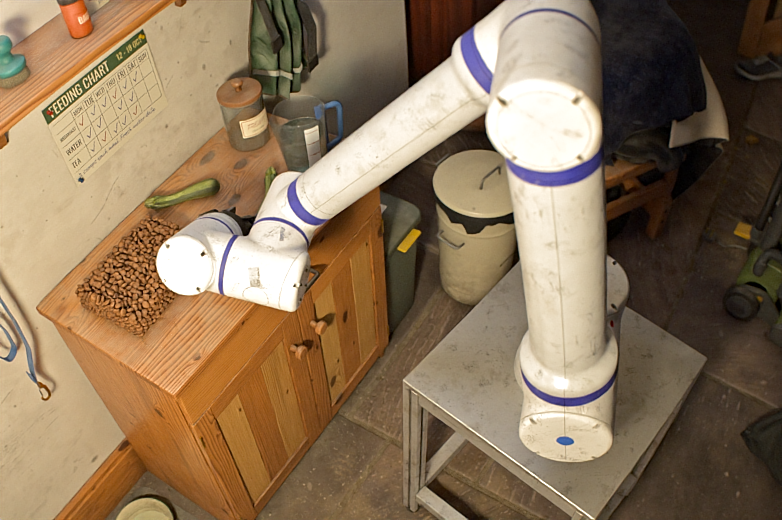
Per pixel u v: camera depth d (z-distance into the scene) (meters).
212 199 1.662
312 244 1.553
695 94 1.807
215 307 1.476
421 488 1.900
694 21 3.151
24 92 1.146
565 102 0.670
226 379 1.541
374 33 2.238
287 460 2.018
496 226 2.056
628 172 2.014
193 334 1.446
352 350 2.057
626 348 1.445
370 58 2.285
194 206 1.659
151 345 1.448
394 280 2.165
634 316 1.485
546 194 0.793
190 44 1.623
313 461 2.152
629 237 2.432
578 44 0.703
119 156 1.607
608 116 1.850
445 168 2.130
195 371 1.397
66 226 1.570
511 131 0.723
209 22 1.638
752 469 1.869
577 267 0.872
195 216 1.639
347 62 2.187
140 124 1.610
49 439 1.823
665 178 2.200
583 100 0.662
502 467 2.036
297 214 1.195
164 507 2.081
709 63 2.942
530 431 1.155
